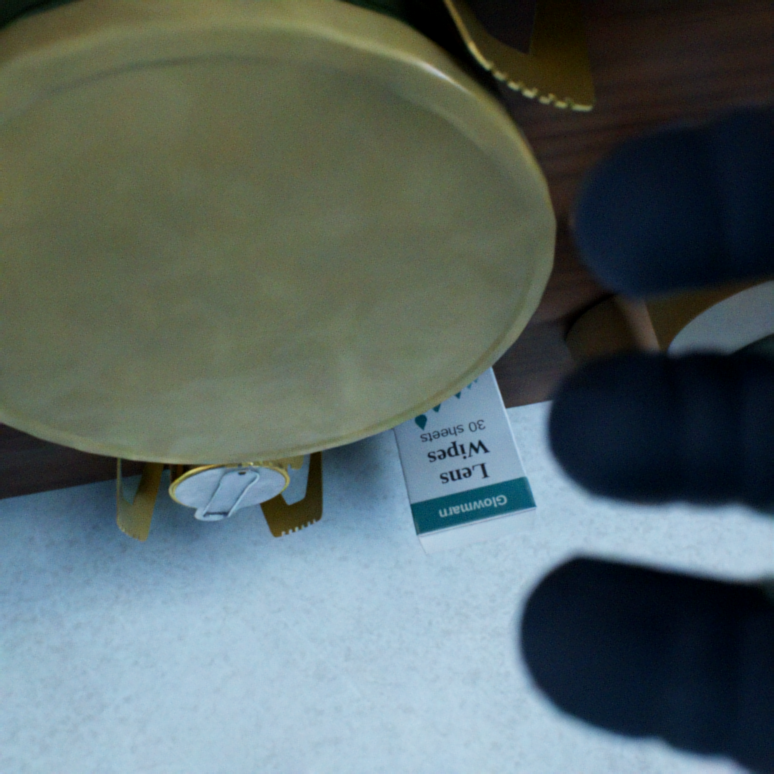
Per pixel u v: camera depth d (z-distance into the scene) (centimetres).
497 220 16.3
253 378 20.6
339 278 17.1
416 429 33.4
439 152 14.1
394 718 36.0
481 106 13.2
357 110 12.8
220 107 12.2
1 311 15.8
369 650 37.8
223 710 36.4
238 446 24.5
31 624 39.1
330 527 41.6
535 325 35.0
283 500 36.9
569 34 15.8
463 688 36.7
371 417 24.5
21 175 12.6
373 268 17.0
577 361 35.3
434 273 17.7
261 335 18.7
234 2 11.0
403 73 12.2
